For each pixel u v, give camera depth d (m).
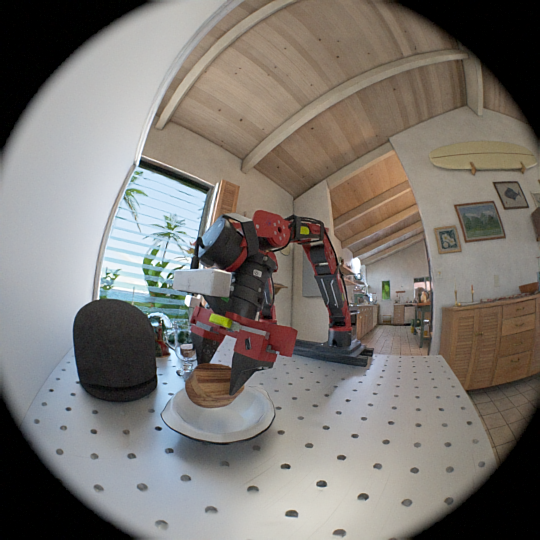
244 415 0.214
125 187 0.623
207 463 0.102
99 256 0.536
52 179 0.071
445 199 1.120
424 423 0.119
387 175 2.344
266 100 1.193
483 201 0.715
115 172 0.405
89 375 0.131
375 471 0.074
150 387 0.221
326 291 0.528
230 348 0.664
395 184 2.552
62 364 0.131
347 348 0.515
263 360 0.170
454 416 0.091
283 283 2.334
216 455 0.119
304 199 2.585
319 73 0.869
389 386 0.281
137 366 0.203
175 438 0.130
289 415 0.230
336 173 2.296
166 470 0.070
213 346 0.233
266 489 0.074
